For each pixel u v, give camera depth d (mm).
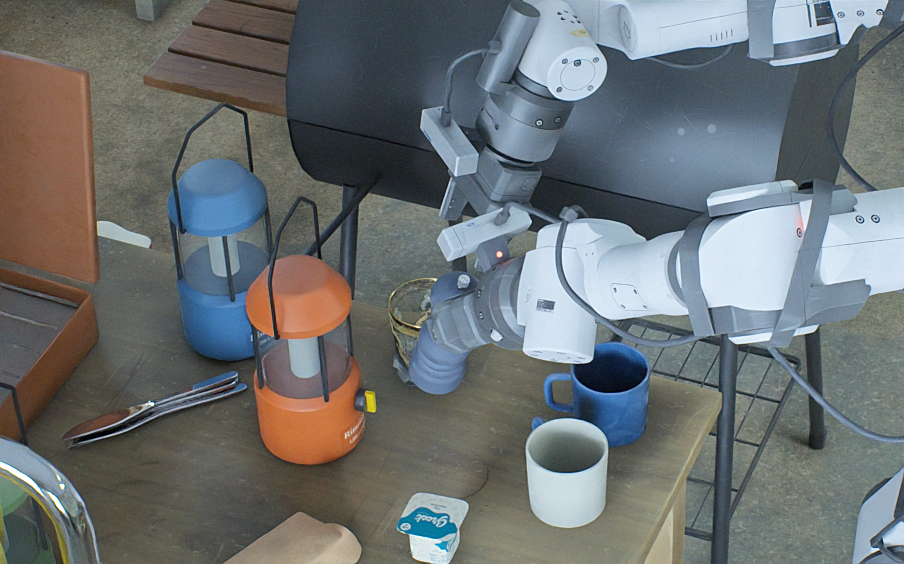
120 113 4443
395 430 2641
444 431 2639
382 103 3033
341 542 2471
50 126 2641
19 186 2698
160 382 2706
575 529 2520
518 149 2521
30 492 1523
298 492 2567
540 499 2510
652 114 2914
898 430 3751
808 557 3542
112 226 3614
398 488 2571
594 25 2554
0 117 2662
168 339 2763
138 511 2546
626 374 2648
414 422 2651
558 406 2630
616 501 2551
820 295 1996
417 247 4123
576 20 2495
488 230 2345
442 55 2995
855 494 3643
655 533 2529
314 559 2445
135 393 2692
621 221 3002
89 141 2636
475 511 2542
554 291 2208
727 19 2523
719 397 2677
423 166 3067
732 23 2527
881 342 3914
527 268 2250
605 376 2655
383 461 2603
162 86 3205
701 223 2041
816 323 2004
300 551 2455
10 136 2669
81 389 2698
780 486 3660
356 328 2775
